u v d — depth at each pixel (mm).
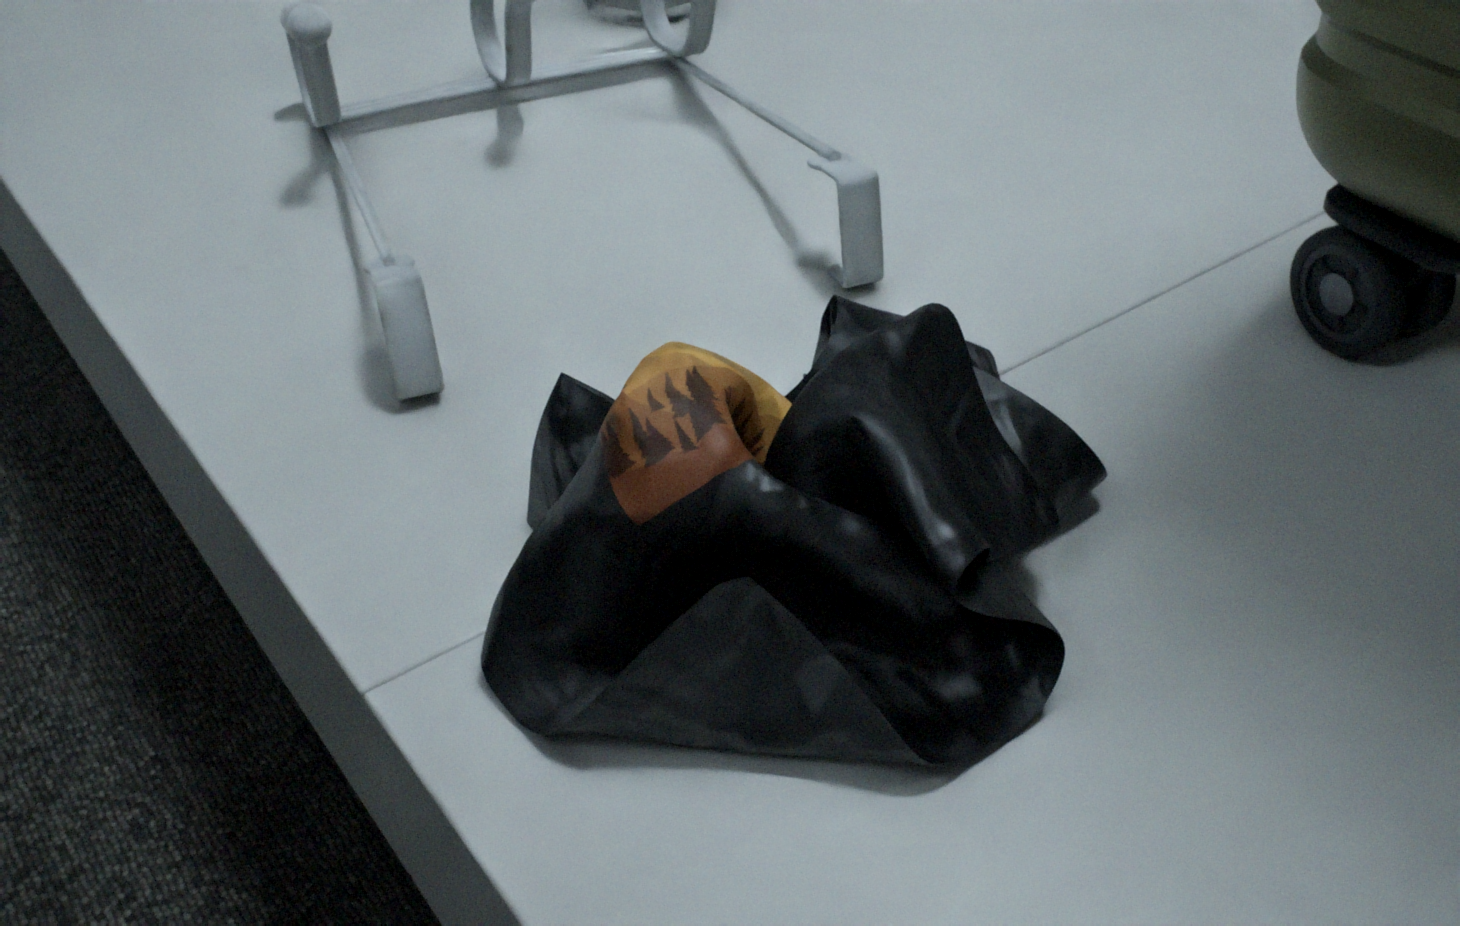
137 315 633
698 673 423
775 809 426
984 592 429
